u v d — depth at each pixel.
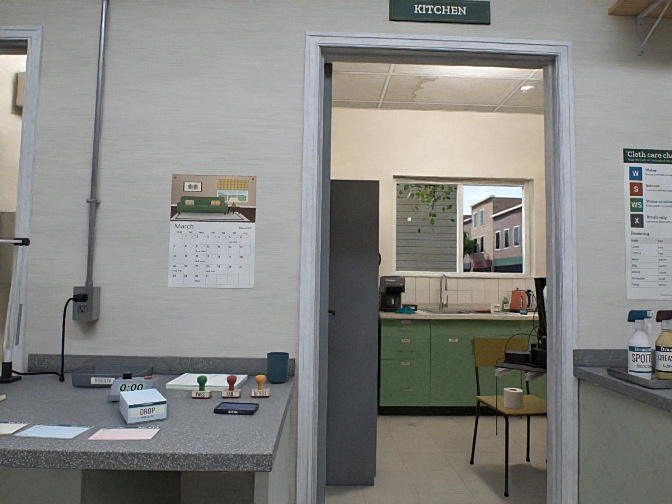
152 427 0.977
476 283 4.621
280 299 1.577
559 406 1.595
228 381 1.244
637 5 1.609
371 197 2.691
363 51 1.651
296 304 1.578
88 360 1.525
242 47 1.624
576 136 1.645
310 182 1.594
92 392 1.268
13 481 0.869
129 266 1.567
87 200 1.551
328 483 2.591
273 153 1.605
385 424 3.732
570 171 1.626
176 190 1.584
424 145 4.692
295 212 1.596
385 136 4.685
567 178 1.625
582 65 1.662
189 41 1.619
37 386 1.319
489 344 2.981
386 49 1.640
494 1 1.665
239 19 1.629
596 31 1.671
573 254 1.606
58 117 1.588
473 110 4.682
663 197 1.640
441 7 1.648
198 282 1.569
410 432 3.539
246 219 1.587
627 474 1.311
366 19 1.645
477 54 1.655
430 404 3.934
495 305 4.104
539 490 2.551
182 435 0.938
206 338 1.561
